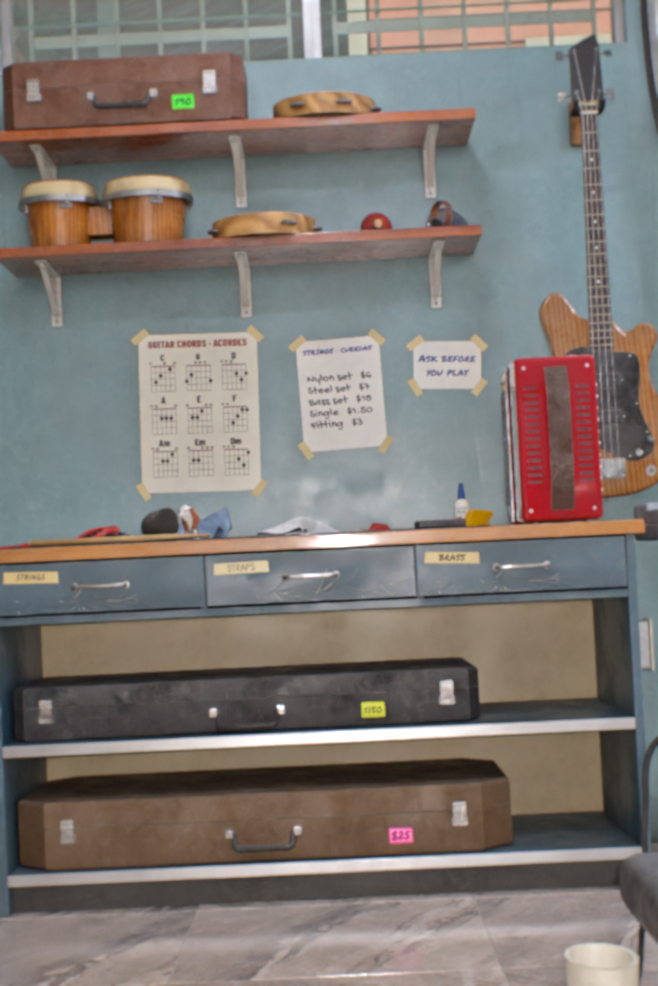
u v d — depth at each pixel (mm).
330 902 3531
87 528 4090
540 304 4101
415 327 4102
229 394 4099
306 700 3608
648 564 4073
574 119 4101
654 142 4114
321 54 4177
